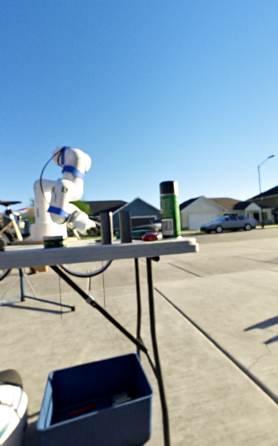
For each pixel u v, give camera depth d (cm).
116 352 136.0
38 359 133.2
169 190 72.1
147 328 166.6
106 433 73.4
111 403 93.9
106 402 96.4
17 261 56.2
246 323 164.4
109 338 154.3
